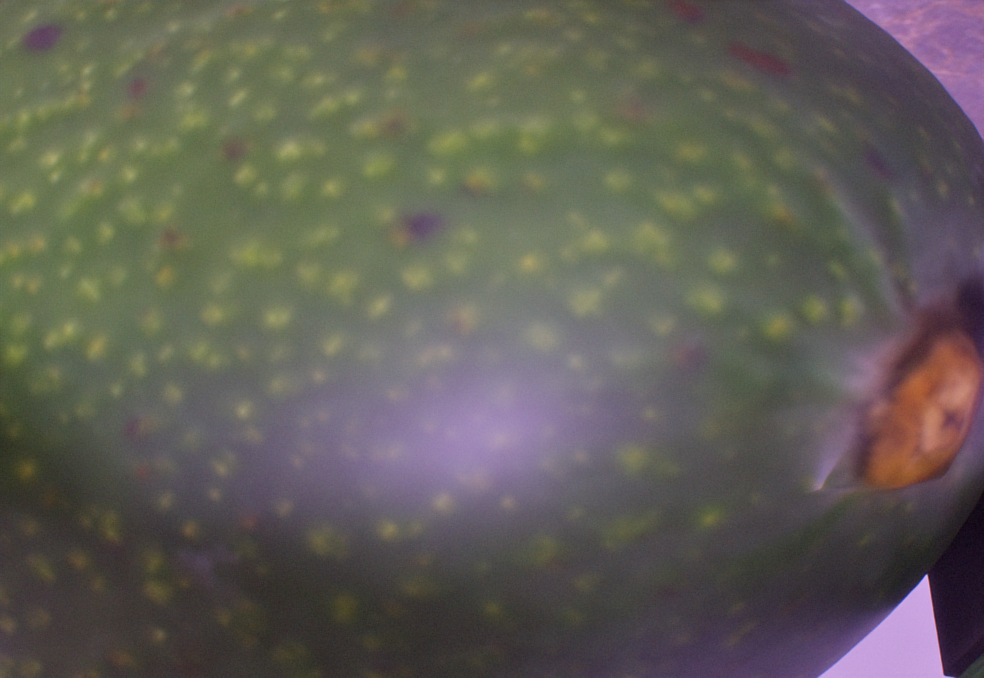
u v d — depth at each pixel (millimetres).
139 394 85
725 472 83
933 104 90
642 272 80
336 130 83
